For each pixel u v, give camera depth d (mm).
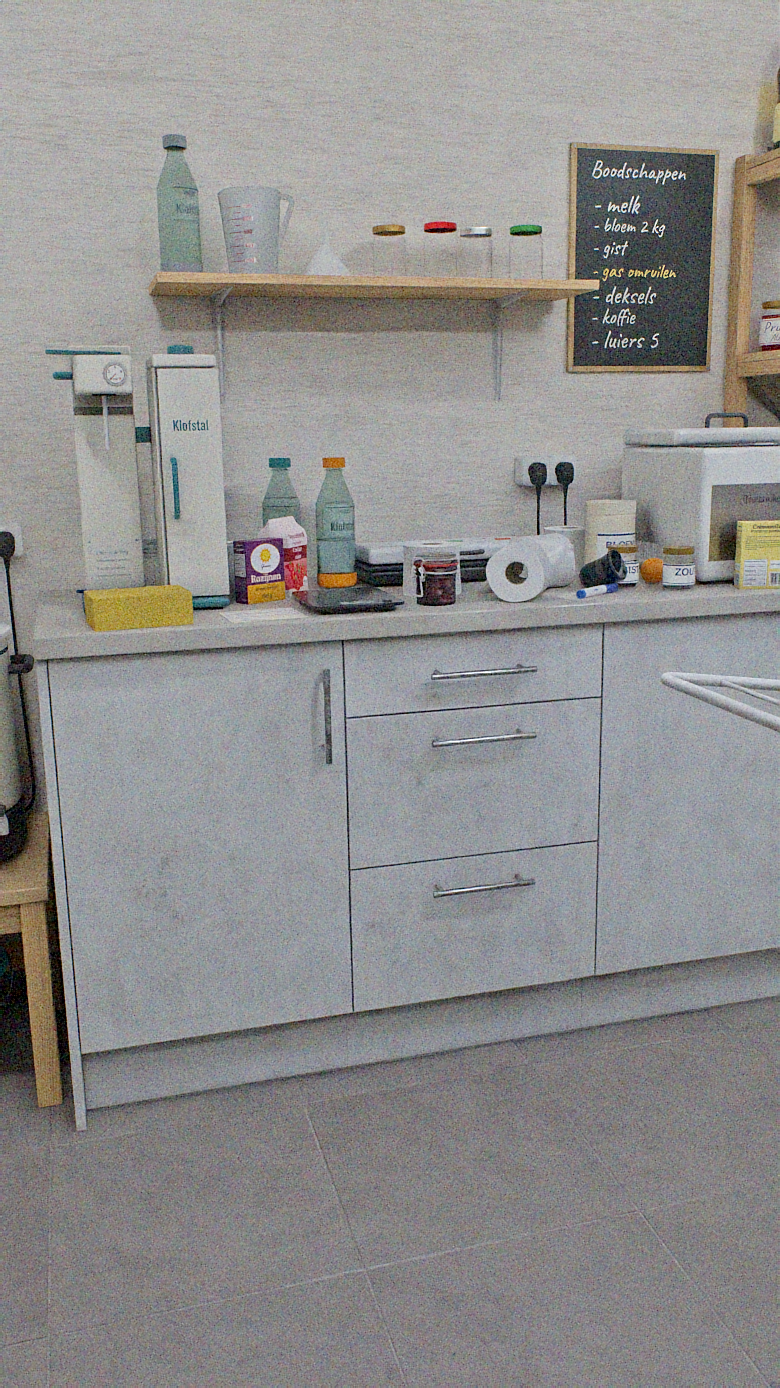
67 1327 1617
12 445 2336
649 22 2503
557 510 2687
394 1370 1533
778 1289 1665
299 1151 2003
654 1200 1861
